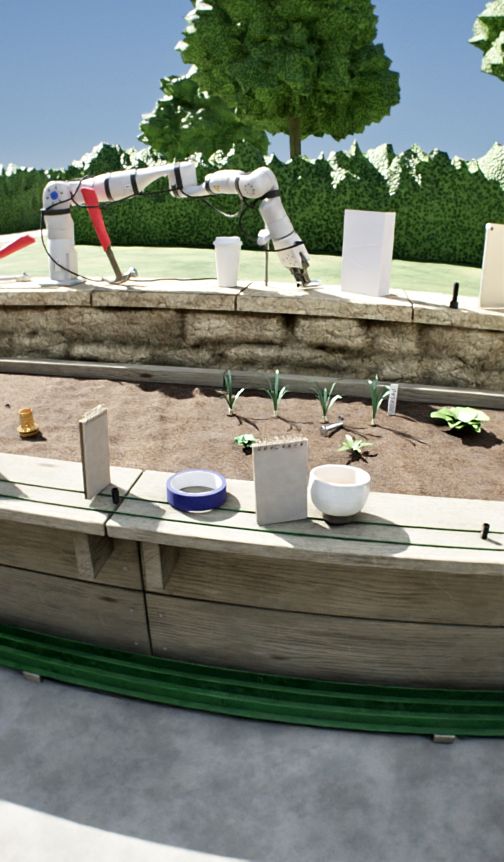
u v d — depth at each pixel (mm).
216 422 1290
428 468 1096
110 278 1858
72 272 1717
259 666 985
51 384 1517
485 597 855
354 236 1602
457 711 893
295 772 815
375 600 886
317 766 826
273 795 773
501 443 1221
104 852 659
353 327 1546
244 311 1587
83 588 977
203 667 977
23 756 798
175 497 798
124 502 821
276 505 771
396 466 1099
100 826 698
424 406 1426
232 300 1557
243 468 1077
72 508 797
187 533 752
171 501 808
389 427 1291
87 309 1641
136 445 1157
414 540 748
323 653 950
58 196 1611
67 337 1696
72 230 1693
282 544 736
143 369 1545
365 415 1352
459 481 1044
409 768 817
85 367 1569
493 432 1275
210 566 908
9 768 771
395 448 1175
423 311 1490
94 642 1032
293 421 1311
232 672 971
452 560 706
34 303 1647
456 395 1439
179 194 1658
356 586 880
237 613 941
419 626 897
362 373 1605
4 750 803
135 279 1841
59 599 1001
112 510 802
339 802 760
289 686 965
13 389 1471
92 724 883
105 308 1644
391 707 907
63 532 931
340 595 892
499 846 669
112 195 1644
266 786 788
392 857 666
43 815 702
